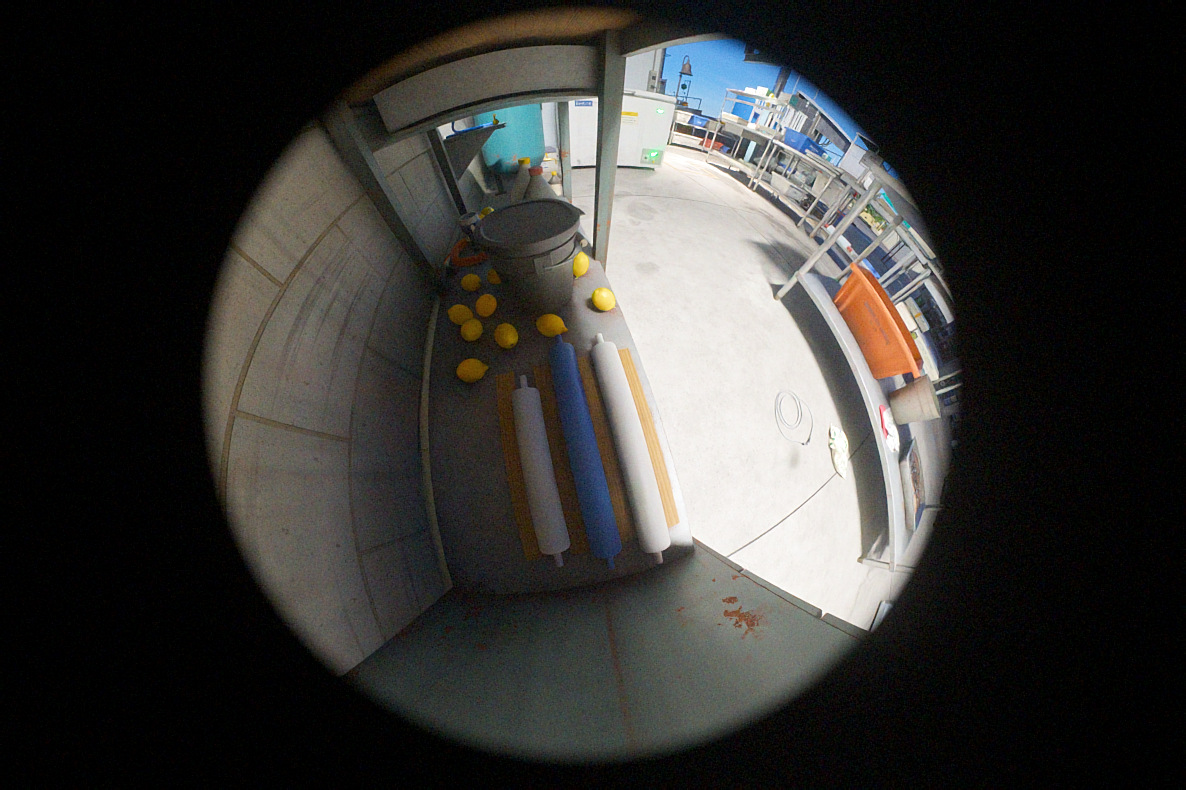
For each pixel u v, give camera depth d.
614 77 0.153
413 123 0.171
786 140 0.882
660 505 0.349
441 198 0.628
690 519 0.545
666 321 0.802
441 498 0.395
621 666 0.123
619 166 1.637
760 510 0.533
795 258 1.118
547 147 1.358
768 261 1.037
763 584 0.171
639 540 0.341
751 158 1.905
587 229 1.048
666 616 0.194
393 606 0.173
